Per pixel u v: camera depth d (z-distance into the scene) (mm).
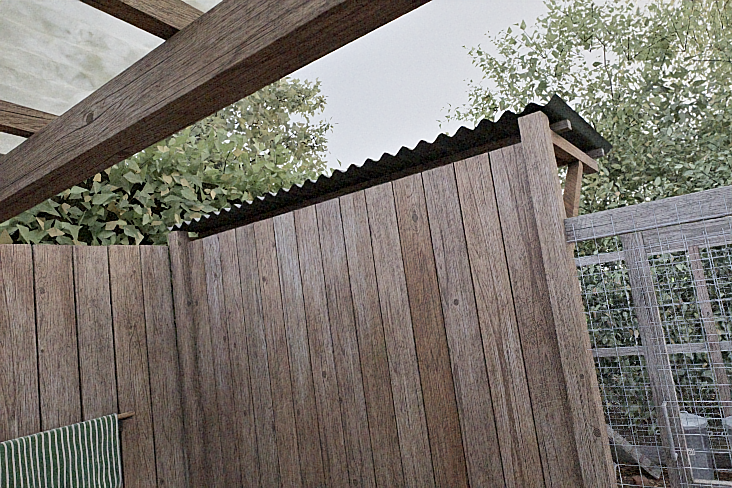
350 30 647
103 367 2143
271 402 2131
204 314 2409
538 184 1454
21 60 946
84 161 983
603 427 1370
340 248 1937
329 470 1938
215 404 2343
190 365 2401
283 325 2102
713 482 1544
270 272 2155
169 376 2376
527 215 1521
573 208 1625
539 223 1449
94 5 715
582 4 5813
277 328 2122
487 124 1601
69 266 2108
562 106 1523
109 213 2693
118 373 2190
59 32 869
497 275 1570
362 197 1882
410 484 1729
